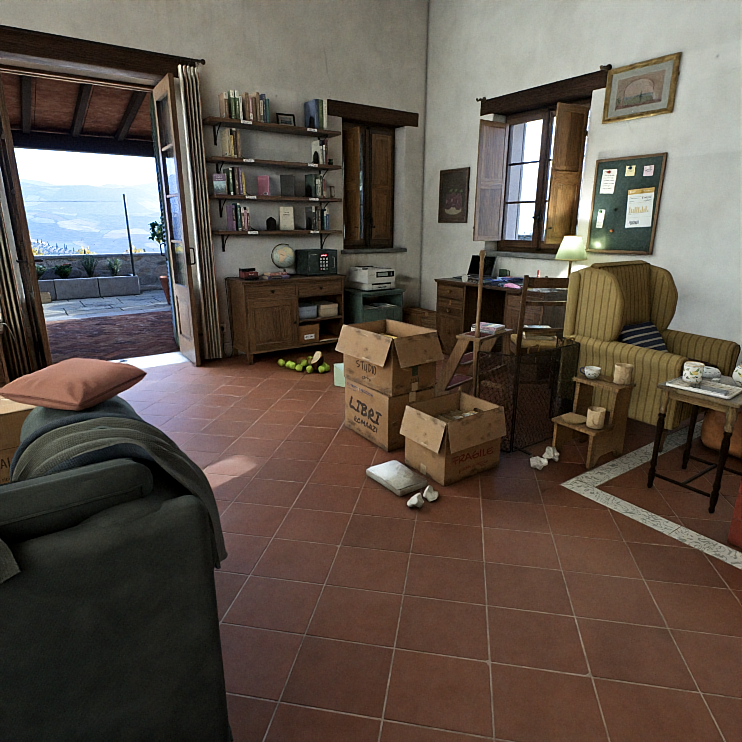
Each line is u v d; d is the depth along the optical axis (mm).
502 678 1526
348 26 5180
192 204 4618
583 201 4520
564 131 4390
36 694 858
